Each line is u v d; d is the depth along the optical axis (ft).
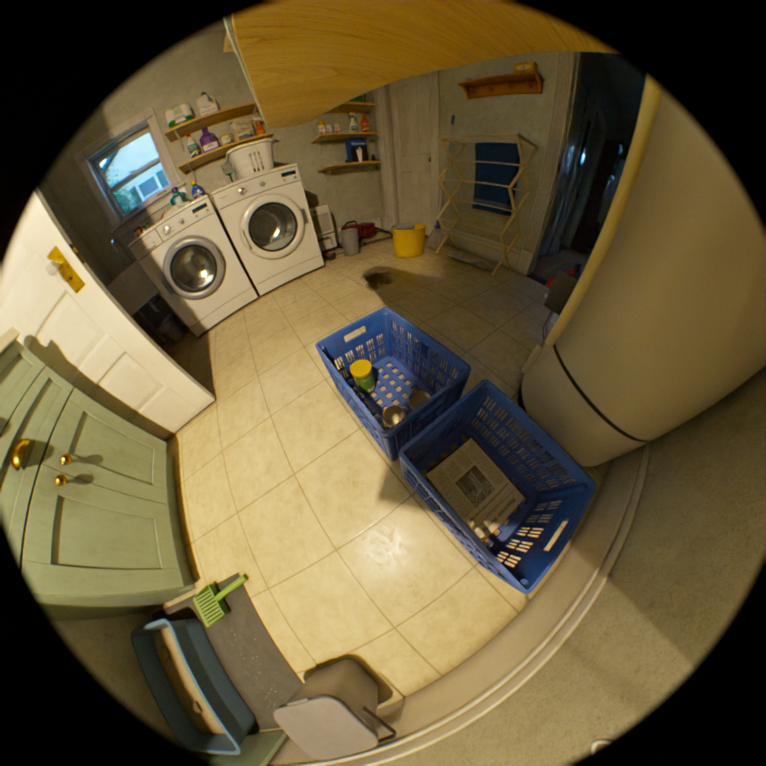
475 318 3.336
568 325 1.292
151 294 2.837
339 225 6.667
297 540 1.647
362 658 0.940
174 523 1.530
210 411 2.669
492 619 1.067
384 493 1.901
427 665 0.866
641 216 0.360
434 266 4.760
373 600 1.305
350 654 0.964
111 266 2.010
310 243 4.628
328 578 1.433
